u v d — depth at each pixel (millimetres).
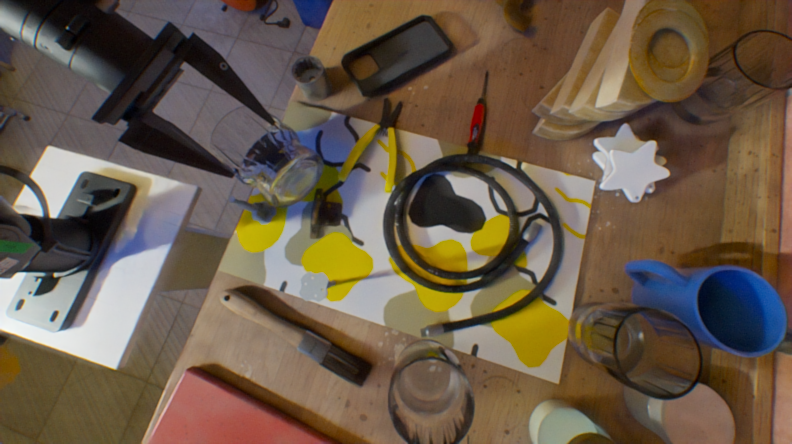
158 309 1276
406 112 448
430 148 430
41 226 331
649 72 293
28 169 1448
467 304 381
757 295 305
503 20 478
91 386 1217
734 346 299
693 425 296
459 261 393
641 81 293
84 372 1230
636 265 337
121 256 387
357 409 362
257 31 1579
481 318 366
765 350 280
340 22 489
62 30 230
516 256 380
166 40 254
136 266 383
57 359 1246
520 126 436
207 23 1603
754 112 394
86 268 375
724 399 332
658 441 343
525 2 484
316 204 399
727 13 466
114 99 250
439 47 466
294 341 370
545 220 401
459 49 469
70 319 368
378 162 428
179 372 379
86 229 377
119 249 389
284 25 1550
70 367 1237
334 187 422
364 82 454
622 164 387
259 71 1524
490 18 480
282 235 410
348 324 384
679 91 299
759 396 306
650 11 297
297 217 415
